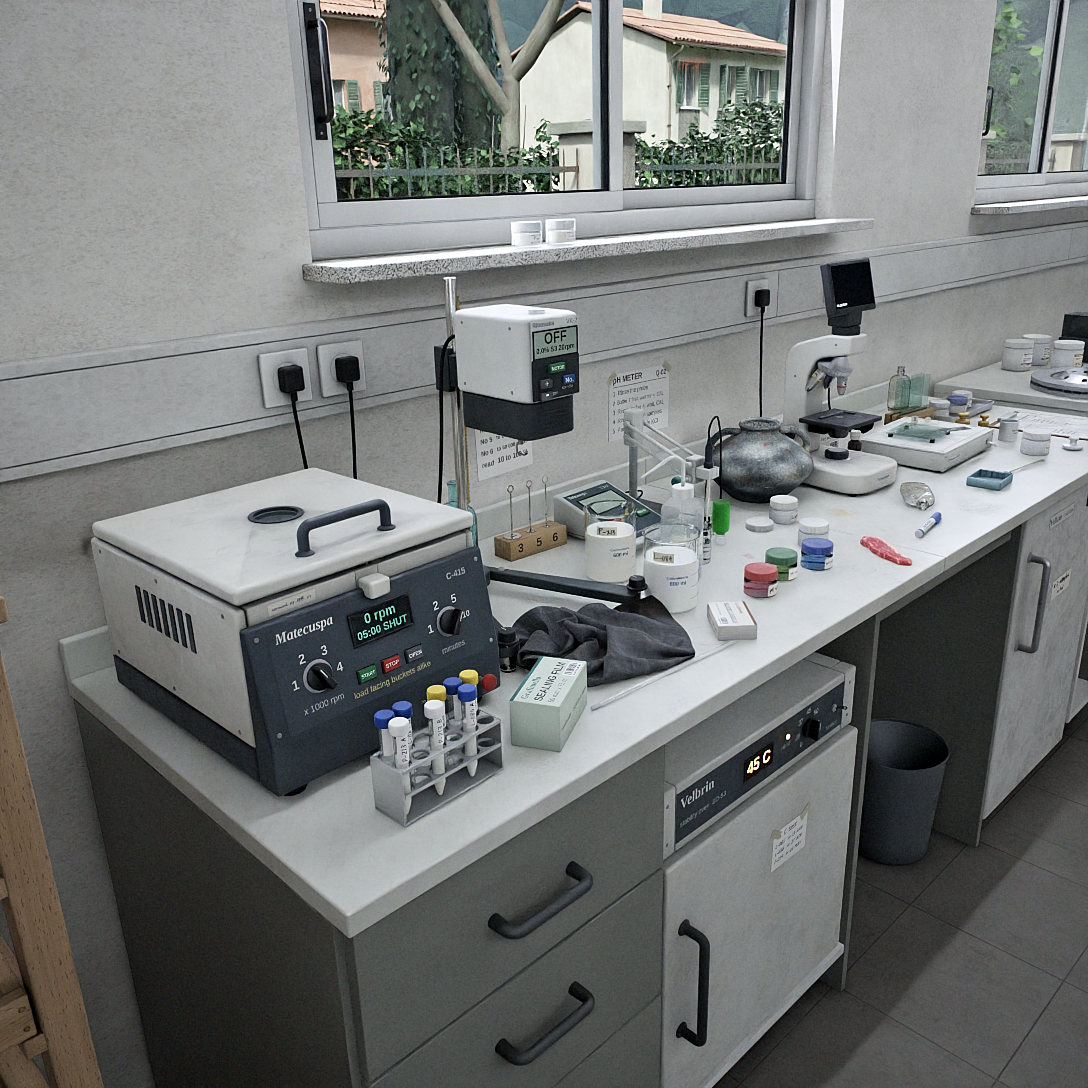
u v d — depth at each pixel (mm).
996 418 2809
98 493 1454
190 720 1248
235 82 1460
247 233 1525
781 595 1671
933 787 2307
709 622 1578
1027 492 2164
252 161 1505
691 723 1331
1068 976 2041
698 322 2289
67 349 1379
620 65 2063
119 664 1376
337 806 1137
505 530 2009
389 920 1027
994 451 2483
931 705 2422
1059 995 1995
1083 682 2955
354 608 1176
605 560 1723
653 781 1319
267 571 1119
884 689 2506
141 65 1364
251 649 1084
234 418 1530
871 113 2689
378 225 1769
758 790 1614
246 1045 1294
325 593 1160
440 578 1265
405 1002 1072
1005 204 3311
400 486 1843
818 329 2746
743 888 1611
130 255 1410
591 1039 1355
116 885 1556
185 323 1488
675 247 2057
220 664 1140
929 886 2309
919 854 2385
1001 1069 1835
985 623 2269
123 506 1484
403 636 1227
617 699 1353
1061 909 2226
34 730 1466
